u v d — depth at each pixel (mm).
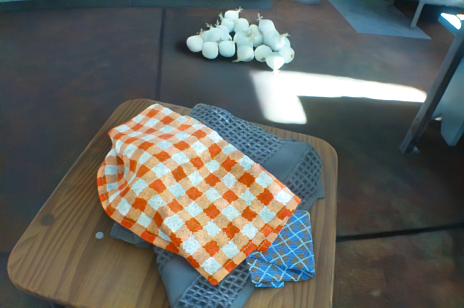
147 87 1411
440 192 1136
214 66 1570
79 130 1195
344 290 861
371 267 914
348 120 1373
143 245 384
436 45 2044
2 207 937
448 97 1319
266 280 362
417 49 1954
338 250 945
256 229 394
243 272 376
